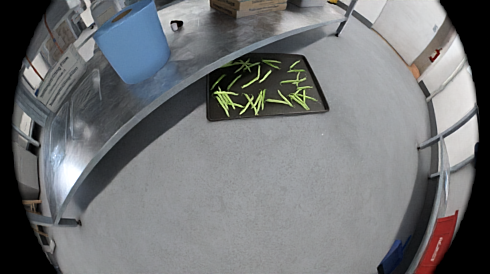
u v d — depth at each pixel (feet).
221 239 1.302
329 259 1.197
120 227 1.163
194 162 1.598
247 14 1.598
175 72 1.163
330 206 1.482
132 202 1.331
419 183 1.569
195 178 1.533
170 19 1.588
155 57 1.042
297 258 1.230
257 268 1.178
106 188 1.325
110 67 1.203
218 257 1.211
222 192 1.501
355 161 1.716
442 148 0.899
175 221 1.328
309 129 1.845
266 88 2.033
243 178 1.573
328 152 1.743
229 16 1.605
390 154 1.796
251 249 1.275
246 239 1.319
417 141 2.000
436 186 1.124
